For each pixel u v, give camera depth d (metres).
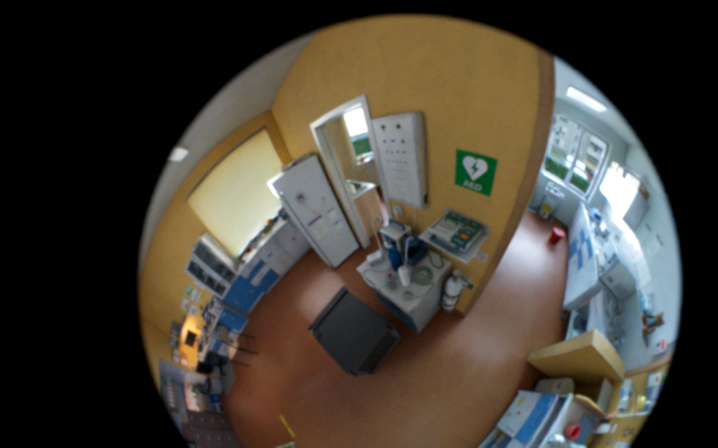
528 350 1.477
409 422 1.281
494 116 0.287
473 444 1.034
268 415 1.217
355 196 1.946
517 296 1.844
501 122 0.293
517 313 1.732
